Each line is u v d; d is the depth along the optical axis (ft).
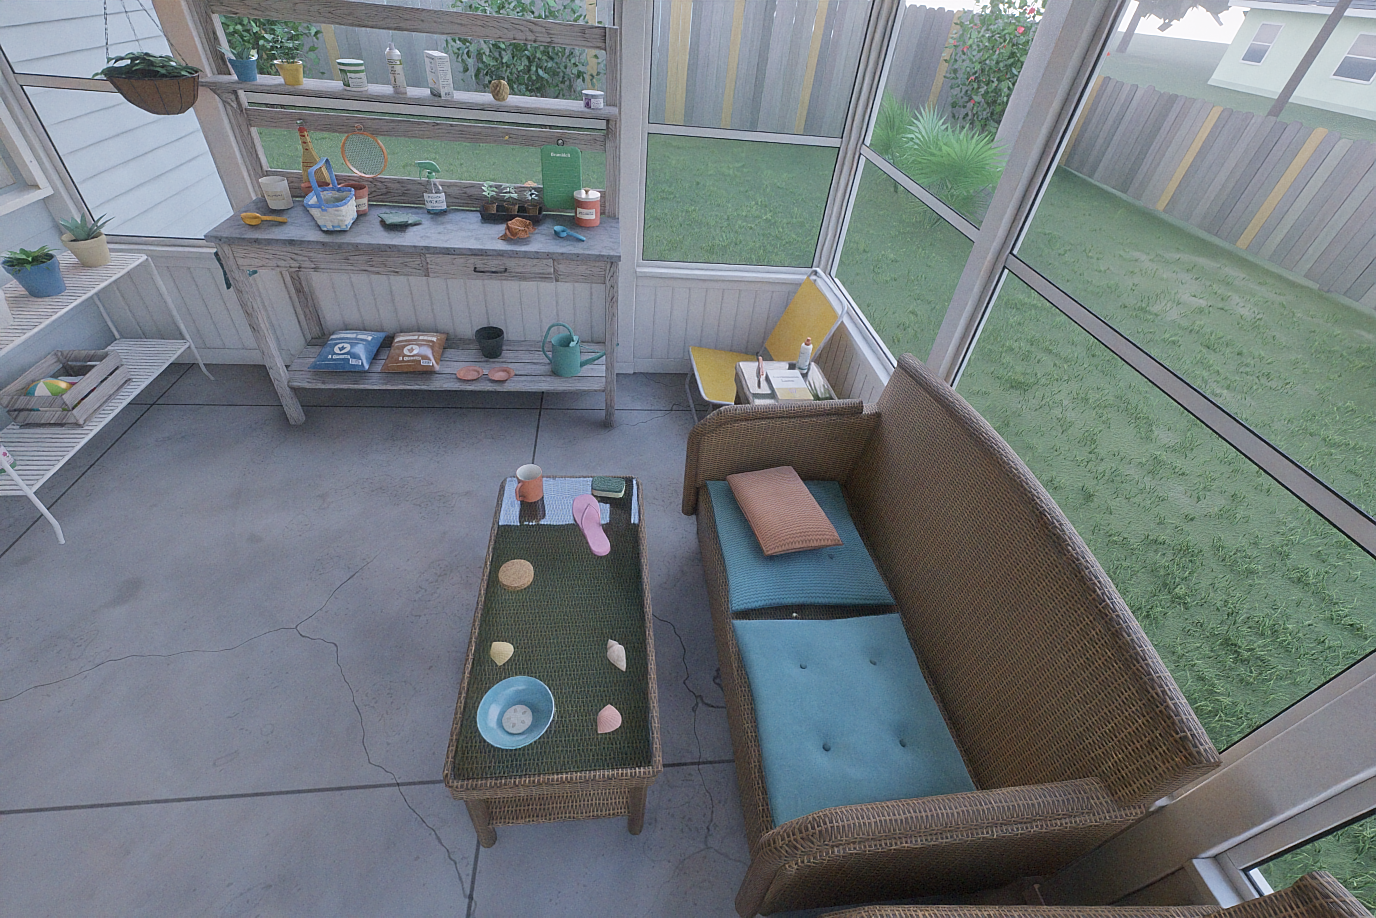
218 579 6.911
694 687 6.411
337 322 9.946
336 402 9.653
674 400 10.564
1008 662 4.757
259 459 8.488
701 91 28.799
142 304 9.418
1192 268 19.815
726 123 29.827
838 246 9.845
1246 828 3.408
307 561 7.216
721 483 7.191
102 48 9.260
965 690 5.196
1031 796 3.712
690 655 6.703
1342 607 8.323
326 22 7.209
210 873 4.803
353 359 8.907
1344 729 2.958
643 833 5.299
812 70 28.716
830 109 29.899
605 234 8.417
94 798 5.128
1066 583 4.302
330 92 7.233
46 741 5.437
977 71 29.503
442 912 4.744
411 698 6.043
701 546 7.371
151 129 10.255
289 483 8.181
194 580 6.872
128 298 9.336
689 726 6.079
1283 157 20.655
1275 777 3.261
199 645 6.274
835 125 30.406
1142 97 26.086
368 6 7.153
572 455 9.168
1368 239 18.359
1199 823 3.677
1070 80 4.803
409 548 7.507
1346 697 2.950
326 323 9.929
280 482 8.181
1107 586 4.052
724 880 5.082
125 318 9.484
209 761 5.431
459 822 5.236
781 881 3.861
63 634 6.233
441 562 7.384
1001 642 4.848
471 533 7.787
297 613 6.665
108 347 8.919
